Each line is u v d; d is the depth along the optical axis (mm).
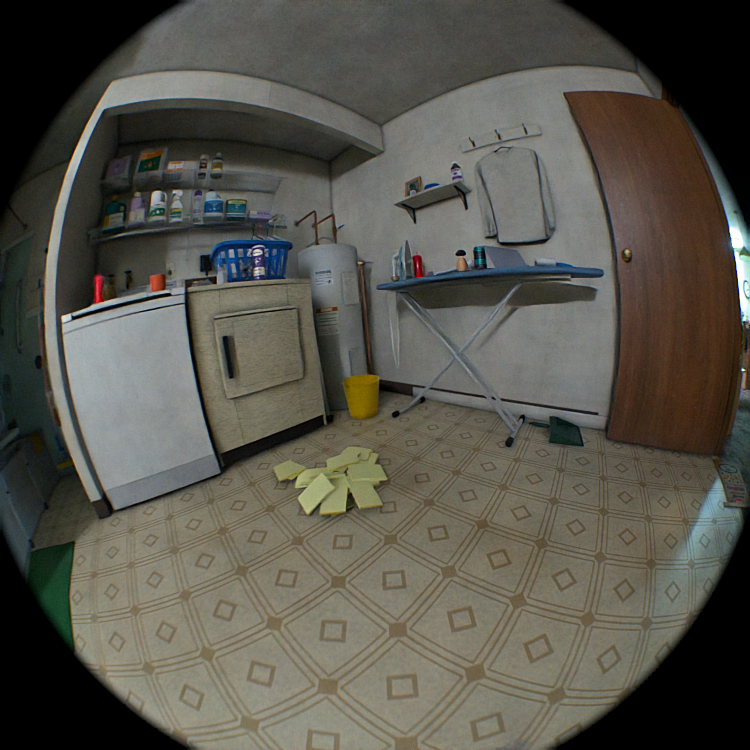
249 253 1795
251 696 177
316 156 2030
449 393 1834
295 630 397
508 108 893
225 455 1164
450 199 1458
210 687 156
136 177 814
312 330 1490
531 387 1377
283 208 1936
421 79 994
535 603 369
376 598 504
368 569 606
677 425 553
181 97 514
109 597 232
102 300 700
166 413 878
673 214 353
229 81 667
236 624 377
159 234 1215
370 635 393
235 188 1573
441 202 1512
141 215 952
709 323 322
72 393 501
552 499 718
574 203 894
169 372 883
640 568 254
